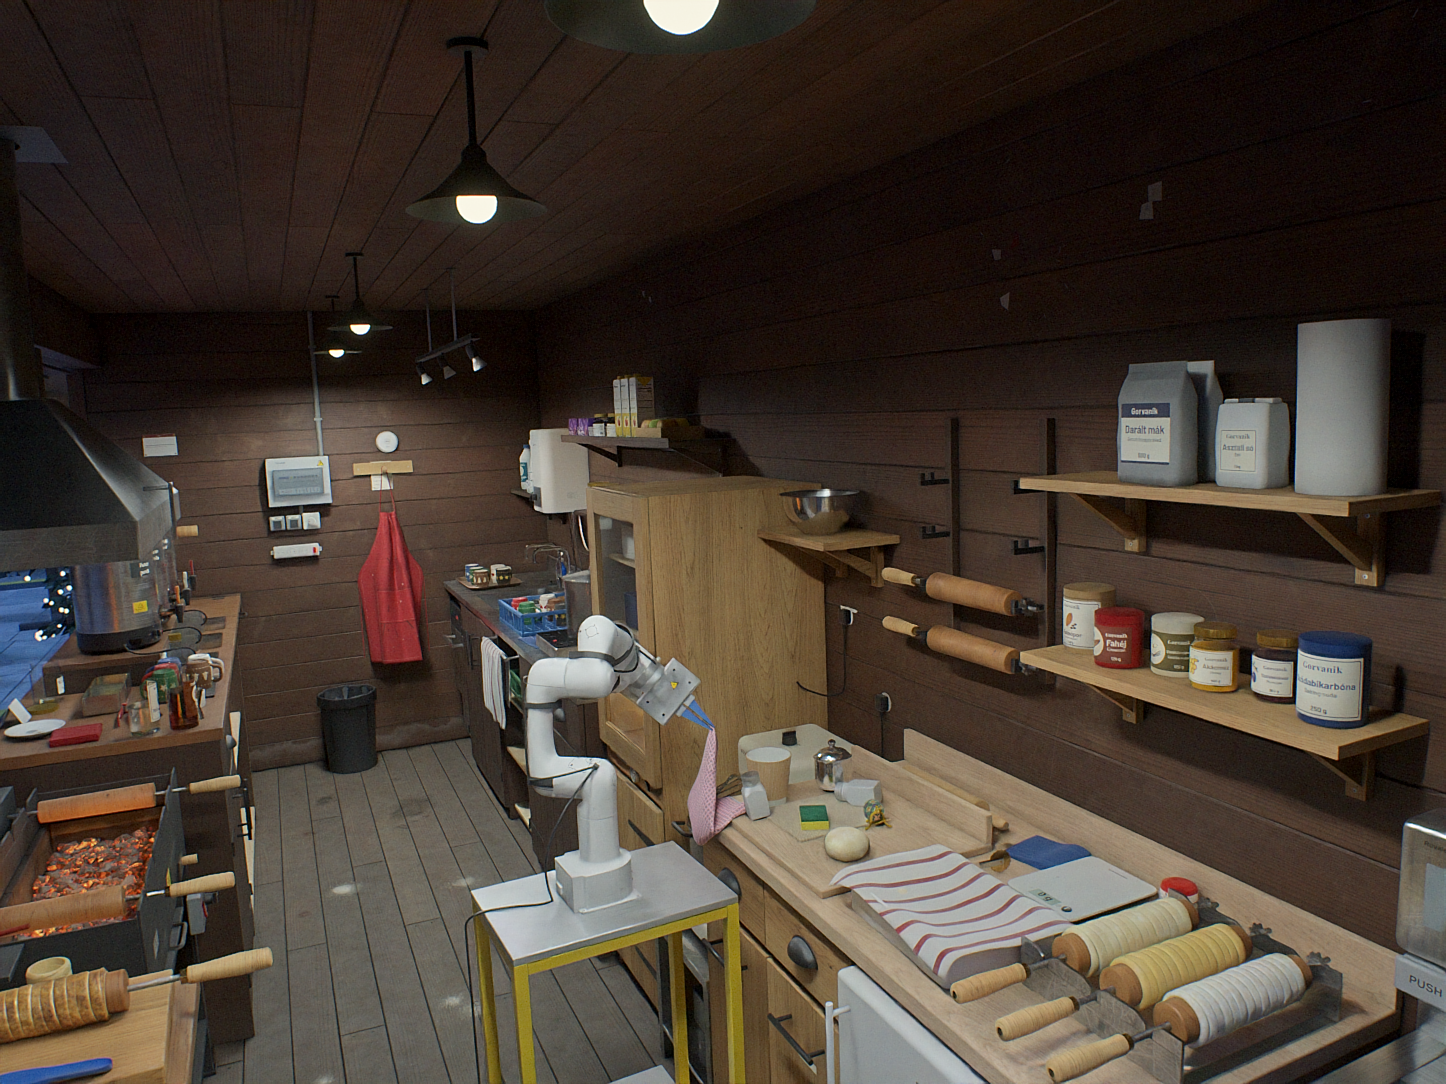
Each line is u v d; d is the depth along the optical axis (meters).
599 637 2.006
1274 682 1.477
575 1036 2.911
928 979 1.588
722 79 1.776
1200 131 1.637
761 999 2.118
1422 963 1.316
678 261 3.690
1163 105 1.699
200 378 4.972
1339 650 1.350
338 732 5.140
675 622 2.735
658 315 3.917
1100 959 1.506
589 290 4.682
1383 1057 1.364
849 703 2.850
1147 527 1.818
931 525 2.295
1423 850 1.301
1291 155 1.495
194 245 3.133
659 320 3.912
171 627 3.789
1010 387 2.120
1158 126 1.713
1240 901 1.672
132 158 2.089
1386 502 1.291
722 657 2.803
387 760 5.367
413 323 5.363
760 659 2.852
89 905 1.936
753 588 2.821
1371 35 1.366
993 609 2.072
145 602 3.425
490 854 4.162
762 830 2.139
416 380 5.398
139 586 3.403
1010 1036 1.340
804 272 2.863
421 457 5.447
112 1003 1.446
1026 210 2.027
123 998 1.452
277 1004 3.115
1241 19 1.547
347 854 4.207
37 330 3.428
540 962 1.835
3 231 1.893
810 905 1.845
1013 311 2.091
